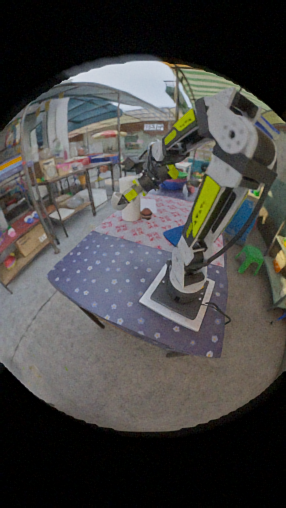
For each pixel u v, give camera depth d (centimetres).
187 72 45.3
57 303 104.8
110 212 241.0
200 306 32.8
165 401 48.0
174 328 31.0
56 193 278.6
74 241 176.1
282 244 97.5
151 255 51.7
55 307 101.3
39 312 93.7
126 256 51.1
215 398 42.2
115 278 43.3
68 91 79.2
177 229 63.0
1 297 91.7
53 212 187.6
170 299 34.9
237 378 51.7
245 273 134.5
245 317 94.2
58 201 193.8
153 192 107.5
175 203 90.3
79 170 160.3
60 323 90.5
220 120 8.8
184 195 104.9
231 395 39.1
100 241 57.7
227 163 11.2
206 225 25.0
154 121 534.1
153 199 92.8
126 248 54.5
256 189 12.4
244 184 11.5
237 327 88.4
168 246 55.6
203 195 16.7
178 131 17.5
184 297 31.5
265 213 191.8
